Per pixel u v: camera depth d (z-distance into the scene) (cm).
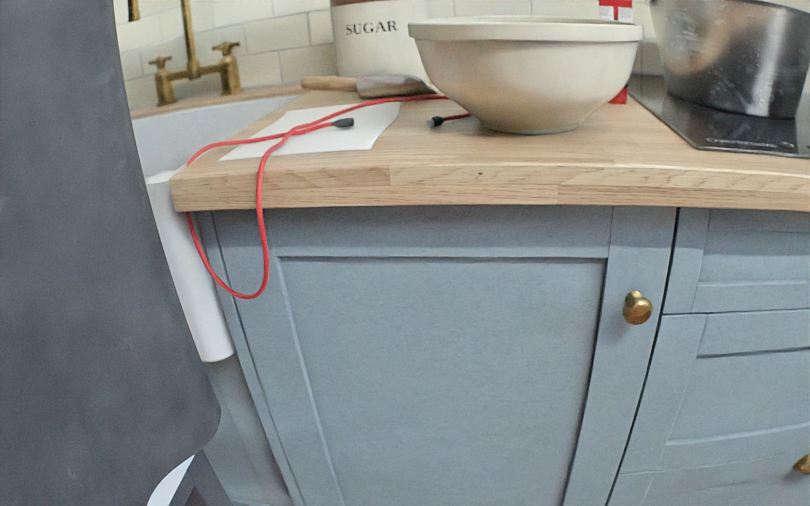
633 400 58.9
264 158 48.2
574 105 46.6
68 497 21.4
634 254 50.0
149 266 30.9
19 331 20.9
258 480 85.7
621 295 52.4
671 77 66.5
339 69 83.5
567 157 44.3
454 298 56.7
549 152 45.9
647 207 47.4
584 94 45.1
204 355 64.3
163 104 103.5
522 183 44.4
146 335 31.0
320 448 71.7
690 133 49.2
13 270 20.9
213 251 58.0
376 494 76.6
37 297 22.9
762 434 59.2
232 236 56.6
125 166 28.2
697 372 56.6
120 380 29.6
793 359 53.4
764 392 56.6
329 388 66.3
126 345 29.7
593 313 54.9
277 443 73.0
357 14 75.7
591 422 61.6
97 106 25.0
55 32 21.0
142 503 30.3
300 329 62.3
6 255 20.4
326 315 60.6
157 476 32.8
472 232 51.8
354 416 68.2
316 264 57.5
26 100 20.7
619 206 47.9
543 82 43.7
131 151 29.1
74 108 23.6
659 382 57.1
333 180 47.1
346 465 73.9
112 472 27.5
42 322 23.1
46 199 23.2
